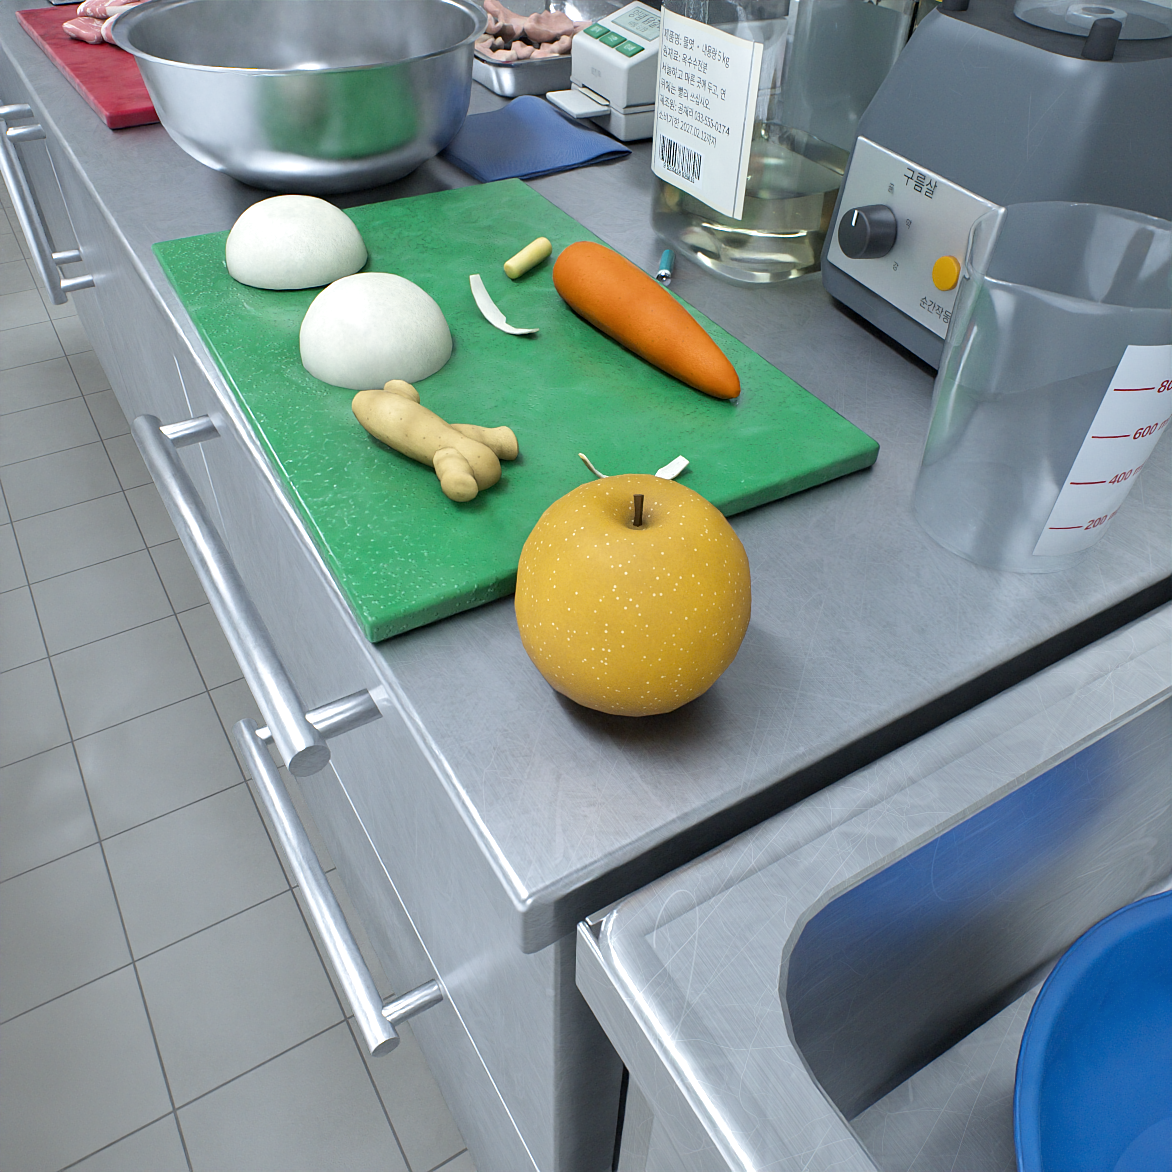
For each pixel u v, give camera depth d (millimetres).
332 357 570
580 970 374
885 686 434
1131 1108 552
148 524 1861
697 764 401
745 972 344
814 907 364
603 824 378
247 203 819
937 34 573
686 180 712
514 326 638
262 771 872
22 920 1265
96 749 1469
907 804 397
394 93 756
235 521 866
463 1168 1064
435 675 434
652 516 390
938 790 403
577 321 645
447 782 394
